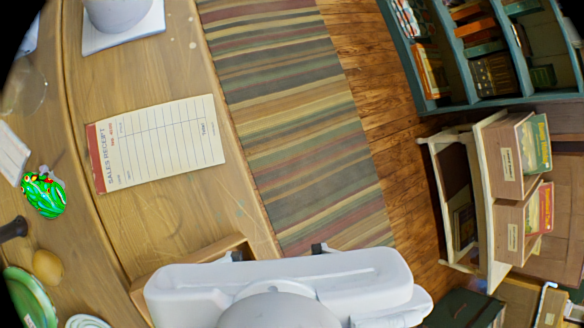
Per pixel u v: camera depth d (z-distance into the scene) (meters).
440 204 1.737
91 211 0.270
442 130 1.712
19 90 0.204
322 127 1.348
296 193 1.310
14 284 0.175
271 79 1.233
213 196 0.334
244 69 1.180
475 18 1.180
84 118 0.260
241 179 0.348
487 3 0.982
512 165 1.026
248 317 0.120
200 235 0.329
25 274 0.209
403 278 0.176
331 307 0.162
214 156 0.324
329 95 1.356
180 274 0.202
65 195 0.247
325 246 0.269
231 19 1.134
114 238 0.284
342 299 0.163
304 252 1.341
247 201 0.352
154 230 0.306
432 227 1.715
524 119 1.015
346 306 0.163
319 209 1.362
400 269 0.188
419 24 1.372
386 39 1.503
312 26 1.300
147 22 0.273
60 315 0.241
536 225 1.218
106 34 0.251
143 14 0.261
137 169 0.287
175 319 0.155
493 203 1.208
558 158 1.063
